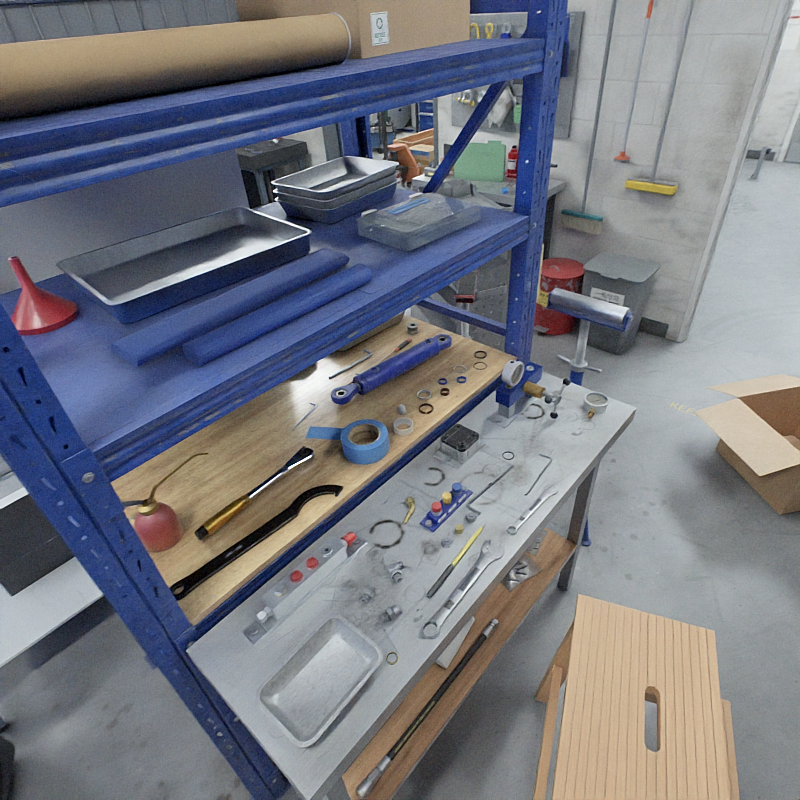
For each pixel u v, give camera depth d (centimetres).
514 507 121.5
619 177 306.6
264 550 111.0
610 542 216.5
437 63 92.4
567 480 127.2
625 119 289.5
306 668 94.8
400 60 92.3
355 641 96.9
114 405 80.2
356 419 143.7
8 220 120.5
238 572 107.0
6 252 122.5
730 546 211.8
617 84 283.7
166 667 98.4
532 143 126.7
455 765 157.2
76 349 94.4
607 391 296.0
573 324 347.9
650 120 281.7
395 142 652.1
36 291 100.0
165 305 104.0
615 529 221.5
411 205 133.9
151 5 85.0
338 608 103.8
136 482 129.2
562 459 132.9
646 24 257.5
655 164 284.7
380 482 130.6
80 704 177.2
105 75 64.6
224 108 67.8
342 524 120.4
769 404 242.3
